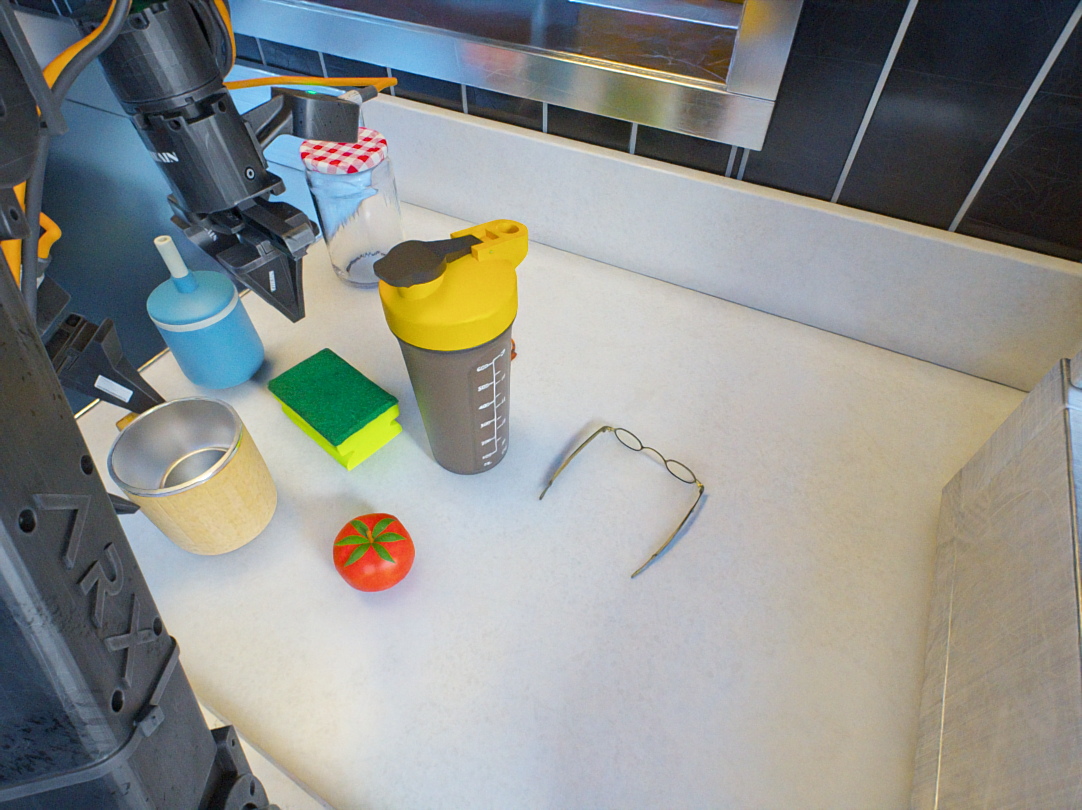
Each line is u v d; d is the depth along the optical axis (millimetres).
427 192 780
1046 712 265
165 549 474
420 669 416
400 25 655
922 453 541
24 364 155
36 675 152
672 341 636
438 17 664
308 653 422
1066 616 277
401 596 450
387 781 372
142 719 177
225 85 392
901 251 556
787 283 631
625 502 505
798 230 588
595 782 373
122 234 758
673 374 604
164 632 201
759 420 565
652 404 578
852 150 541
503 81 638
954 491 464
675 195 623
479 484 516
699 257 659
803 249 598
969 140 495
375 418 515
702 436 552
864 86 504
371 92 434
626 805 365
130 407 458
